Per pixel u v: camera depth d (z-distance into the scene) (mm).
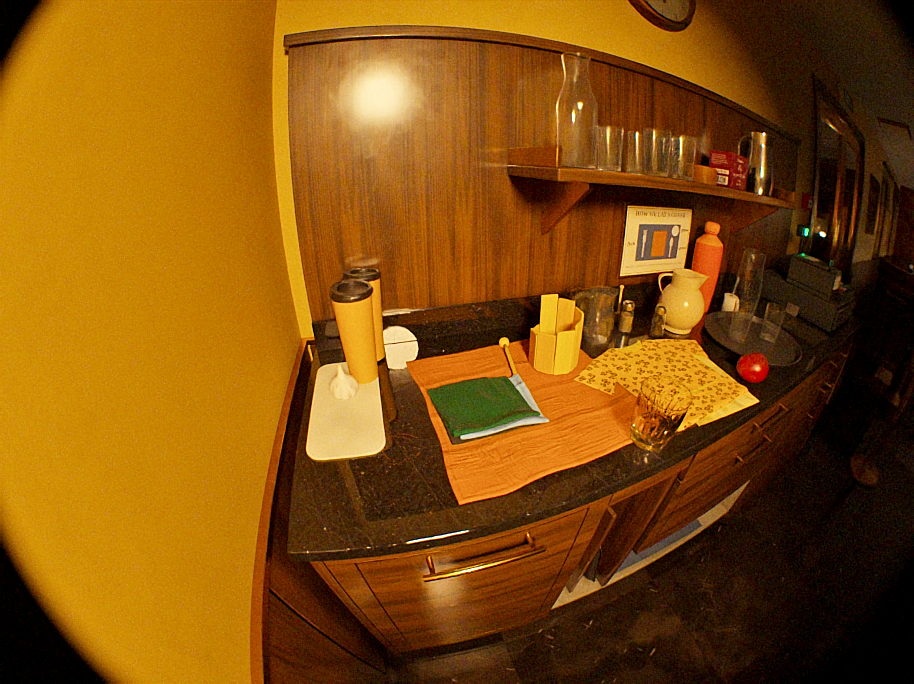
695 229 1017
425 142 716
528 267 899
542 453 522
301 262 741
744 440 649
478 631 699
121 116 157
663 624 719
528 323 949
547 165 607
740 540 940
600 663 640
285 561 364
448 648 753
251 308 505
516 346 843
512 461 510
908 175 1803
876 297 1695
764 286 1098
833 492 919
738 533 977
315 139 649
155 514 164
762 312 984
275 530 373
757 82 908
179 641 106
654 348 804
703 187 671
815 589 525
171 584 141
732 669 424
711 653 530
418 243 799
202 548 209
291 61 563
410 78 650
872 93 899
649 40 763
